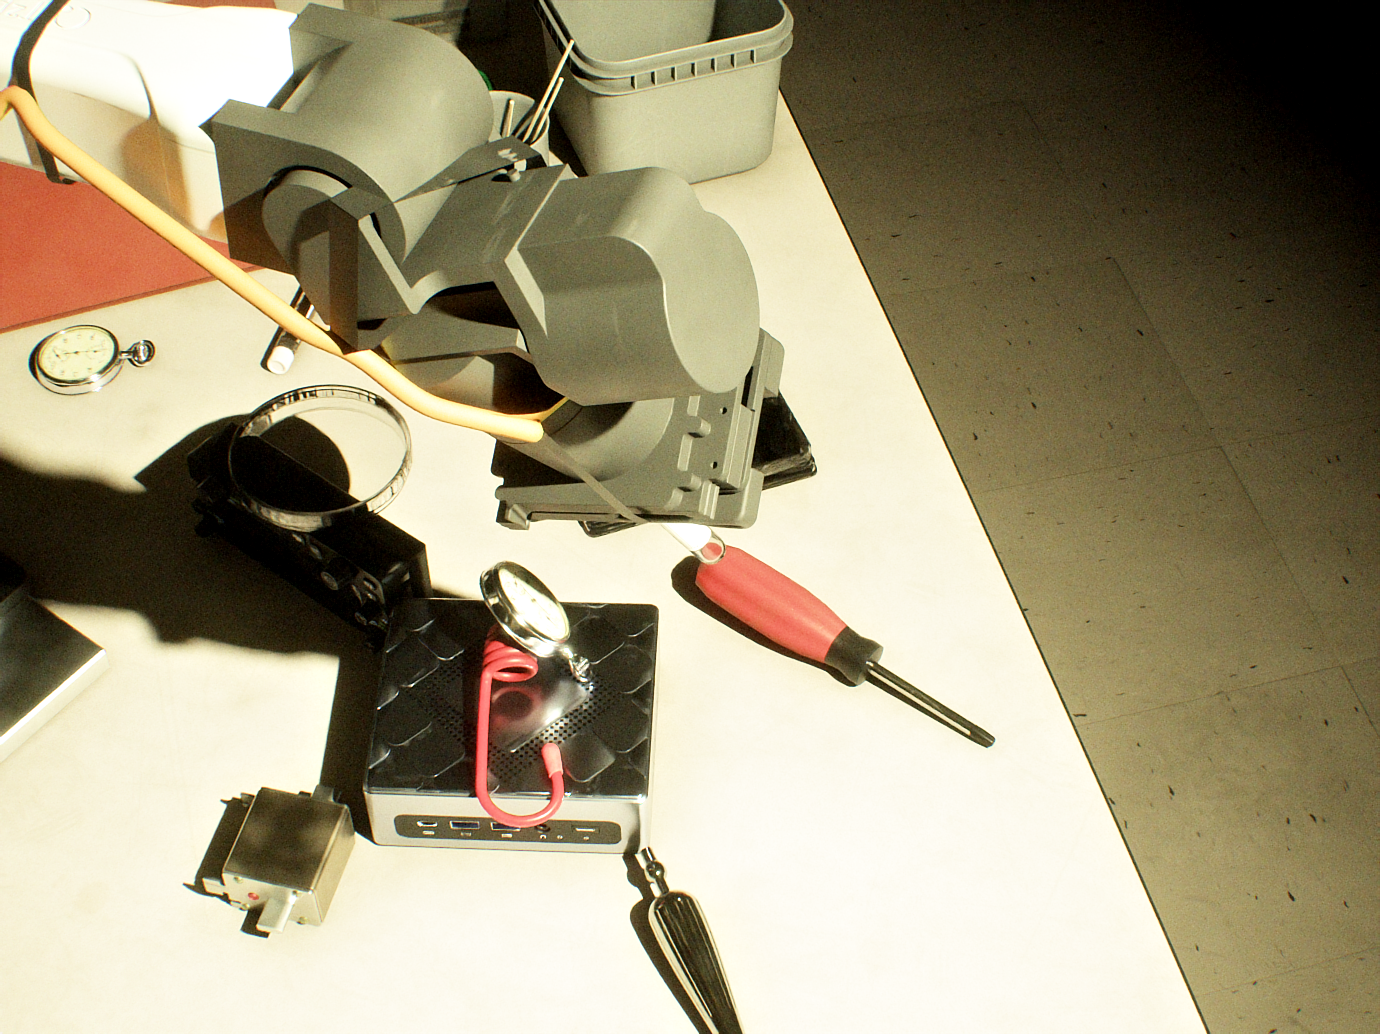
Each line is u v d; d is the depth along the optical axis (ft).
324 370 4.171
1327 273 8.327
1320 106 9.024
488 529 3.902
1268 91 9.089
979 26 9.380
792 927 3.359
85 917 3.370
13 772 3.554
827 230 4.422
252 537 3.798
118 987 3.287
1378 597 7.254
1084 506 7.538
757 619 3.671
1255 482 7.606
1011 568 7.358
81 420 4.091
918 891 3.399
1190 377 7.951
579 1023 3.250
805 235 4.413
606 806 3.352
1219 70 9.183
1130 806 6.716
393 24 2.348
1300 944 6.372
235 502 3.745
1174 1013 3.245
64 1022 3.244
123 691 3.667
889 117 8.957
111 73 2.302
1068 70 9.173
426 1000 3.277
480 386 2.415
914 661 3.699
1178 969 3.296
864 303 4.279
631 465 2.649
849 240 4.402
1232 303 8.213
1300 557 7.376
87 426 4.081
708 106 4.360
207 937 3.348
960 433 7.771
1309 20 9.438
